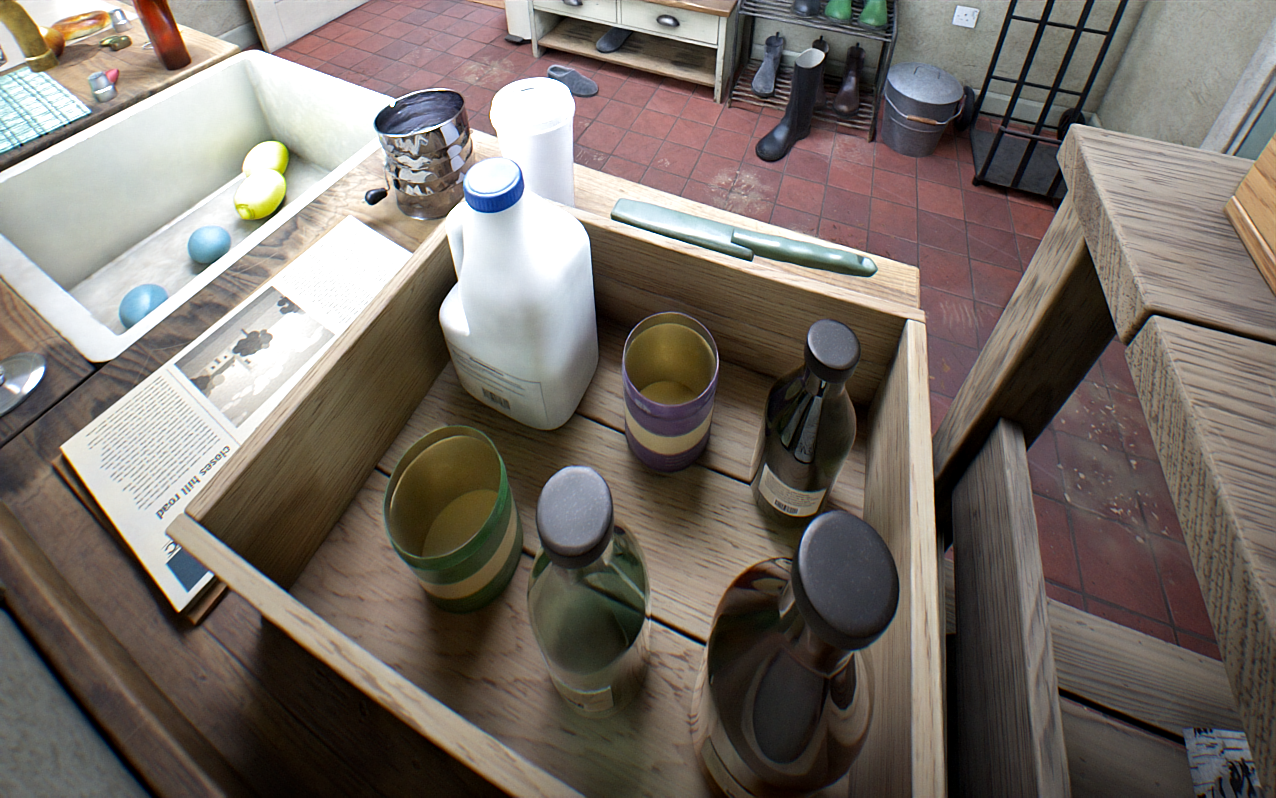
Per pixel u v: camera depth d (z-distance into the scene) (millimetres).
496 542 307
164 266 805
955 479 414
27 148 710
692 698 289
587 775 261
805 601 148
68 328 495
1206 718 421
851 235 1694
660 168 1968
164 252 829
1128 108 1842
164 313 519
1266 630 124
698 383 444
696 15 2180
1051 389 338
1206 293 215
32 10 1089
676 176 1933
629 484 393
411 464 329
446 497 369
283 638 310
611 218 587
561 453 412
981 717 275
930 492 283
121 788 204
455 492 374
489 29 2876
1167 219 253
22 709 199
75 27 979
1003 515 320
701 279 443
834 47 2408
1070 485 1063
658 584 339
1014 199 1827
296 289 527
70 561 331
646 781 259
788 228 1724
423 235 616
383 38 2767
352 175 698
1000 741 251
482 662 301
